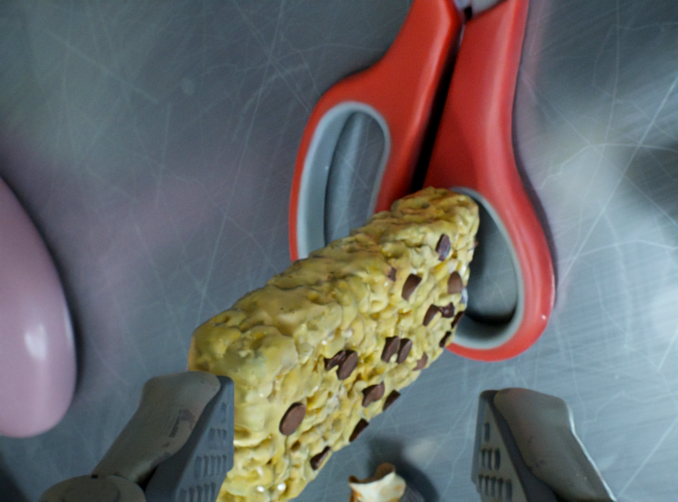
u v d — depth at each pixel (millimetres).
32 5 275
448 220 177
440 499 244
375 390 164
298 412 137
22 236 309
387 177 202
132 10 248
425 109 191
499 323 210
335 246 157
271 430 135
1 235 305
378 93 195
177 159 259
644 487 201
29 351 307
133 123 265
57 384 319
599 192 182
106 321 313
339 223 229
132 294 297
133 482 90
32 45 283
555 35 176
